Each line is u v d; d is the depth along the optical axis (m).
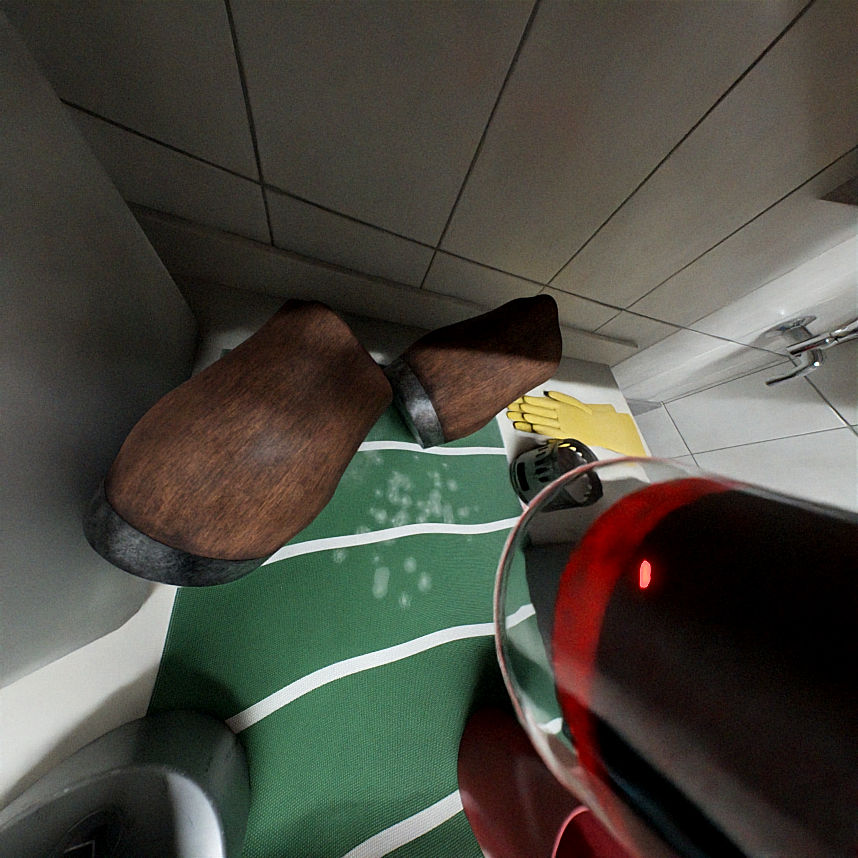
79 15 0.176
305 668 0.214
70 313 0.141
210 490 0.124
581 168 0.262
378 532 0.273
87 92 0.199
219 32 0.180
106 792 0.139
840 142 0.280
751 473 0.748
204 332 0.288
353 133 0.222
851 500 0.629
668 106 0.233
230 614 0.210
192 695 0.189
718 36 0.207
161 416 0.129
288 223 0.278
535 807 0.171
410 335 0.403
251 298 0.325
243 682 0.199
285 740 0.197
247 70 0.192
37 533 0.124
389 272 0.340
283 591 0.227
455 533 0.305
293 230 0.284
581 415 0.458
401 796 0.209
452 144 0.234
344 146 0.229
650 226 0.325
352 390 0.154
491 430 0.388
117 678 0.182
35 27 0.179
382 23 0.181
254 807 0.182
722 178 0.290
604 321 0.479
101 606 0.158
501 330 0.231
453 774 0.225
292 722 0.201
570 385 0.512
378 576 0.258
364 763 0.207
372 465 0.299
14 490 0.115
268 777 0.188
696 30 0.202
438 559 0.286
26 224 0.124
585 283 0.392
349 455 0.178
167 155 0.228
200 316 0.293
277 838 0.182
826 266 0.427
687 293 0.439
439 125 0.223
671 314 0.484
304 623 0.224
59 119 0.145
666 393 0.856
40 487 0.125
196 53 0.186
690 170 0.278
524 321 0.233
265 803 0.184
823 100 0.250
